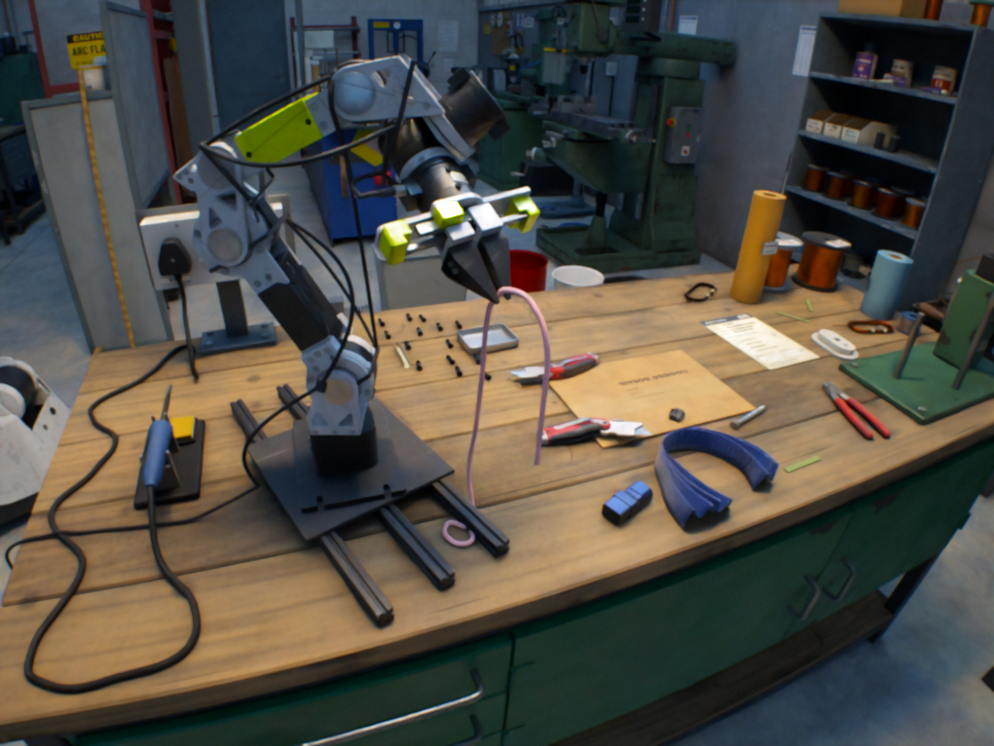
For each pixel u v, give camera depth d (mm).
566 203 5117
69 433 788
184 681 483
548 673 709
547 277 3672
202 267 913
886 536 953
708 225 4144
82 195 2281
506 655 642
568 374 957
